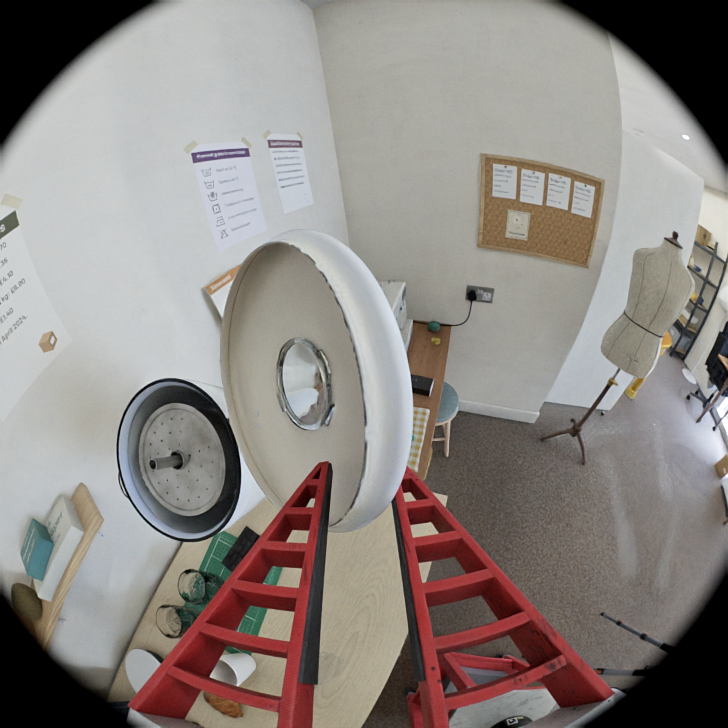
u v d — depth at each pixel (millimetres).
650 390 1449
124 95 132
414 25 326
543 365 1259
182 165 352
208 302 548
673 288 447
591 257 764
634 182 494
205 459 185
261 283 136
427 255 1130
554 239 804
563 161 560
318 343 115
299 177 737
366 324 68
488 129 615
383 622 343
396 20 319
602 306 1031
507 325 1205
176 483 178
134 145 228
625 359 783
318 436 125
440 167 814
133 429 191
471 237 984
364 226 1136
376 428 67
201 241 480
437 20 277
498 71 396
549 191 676
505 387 1486
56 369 223
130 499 154
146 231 343
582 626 490
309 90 587
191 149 351
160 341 441
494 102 515
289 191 715
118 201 260
